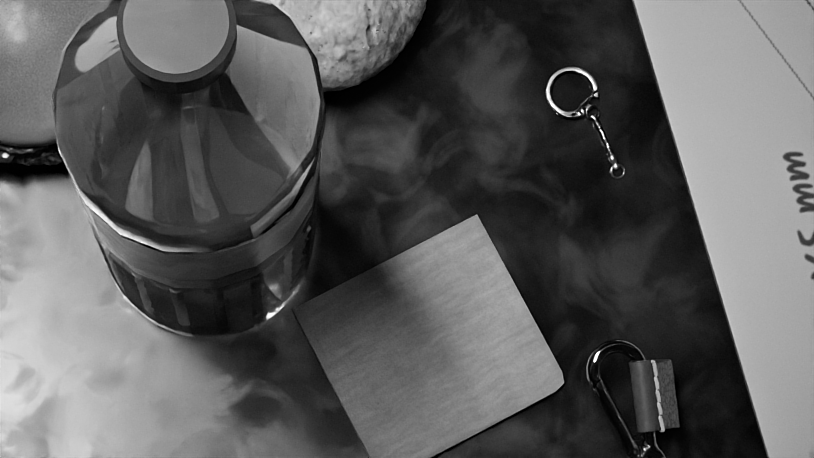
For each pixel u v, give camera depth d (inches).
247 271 31.86
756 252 37.85
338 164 37.89
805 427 37.35
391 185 37.87
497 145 38.09
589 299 37.68
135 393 37.02
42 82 35.47
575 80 38.36
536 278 37.70
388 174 37.90
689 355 37.60
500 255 37.75
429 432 36.98
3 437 36.78
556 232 37.86
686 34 38.48
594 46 38.49
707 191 38.00
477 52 38.36
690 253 37.91
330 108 38.06
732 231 37.90
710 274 37.87
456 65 38.30
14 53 35.35
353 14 35.99
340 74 36.62
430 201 37.85
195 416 37.00
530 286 37.68
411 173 37.92
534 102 38.25
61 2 35.53
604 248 37.86
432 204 37.85
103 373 37.06
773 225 37.95
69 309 37.22
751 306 37.68
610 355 37.53
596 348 36.36
